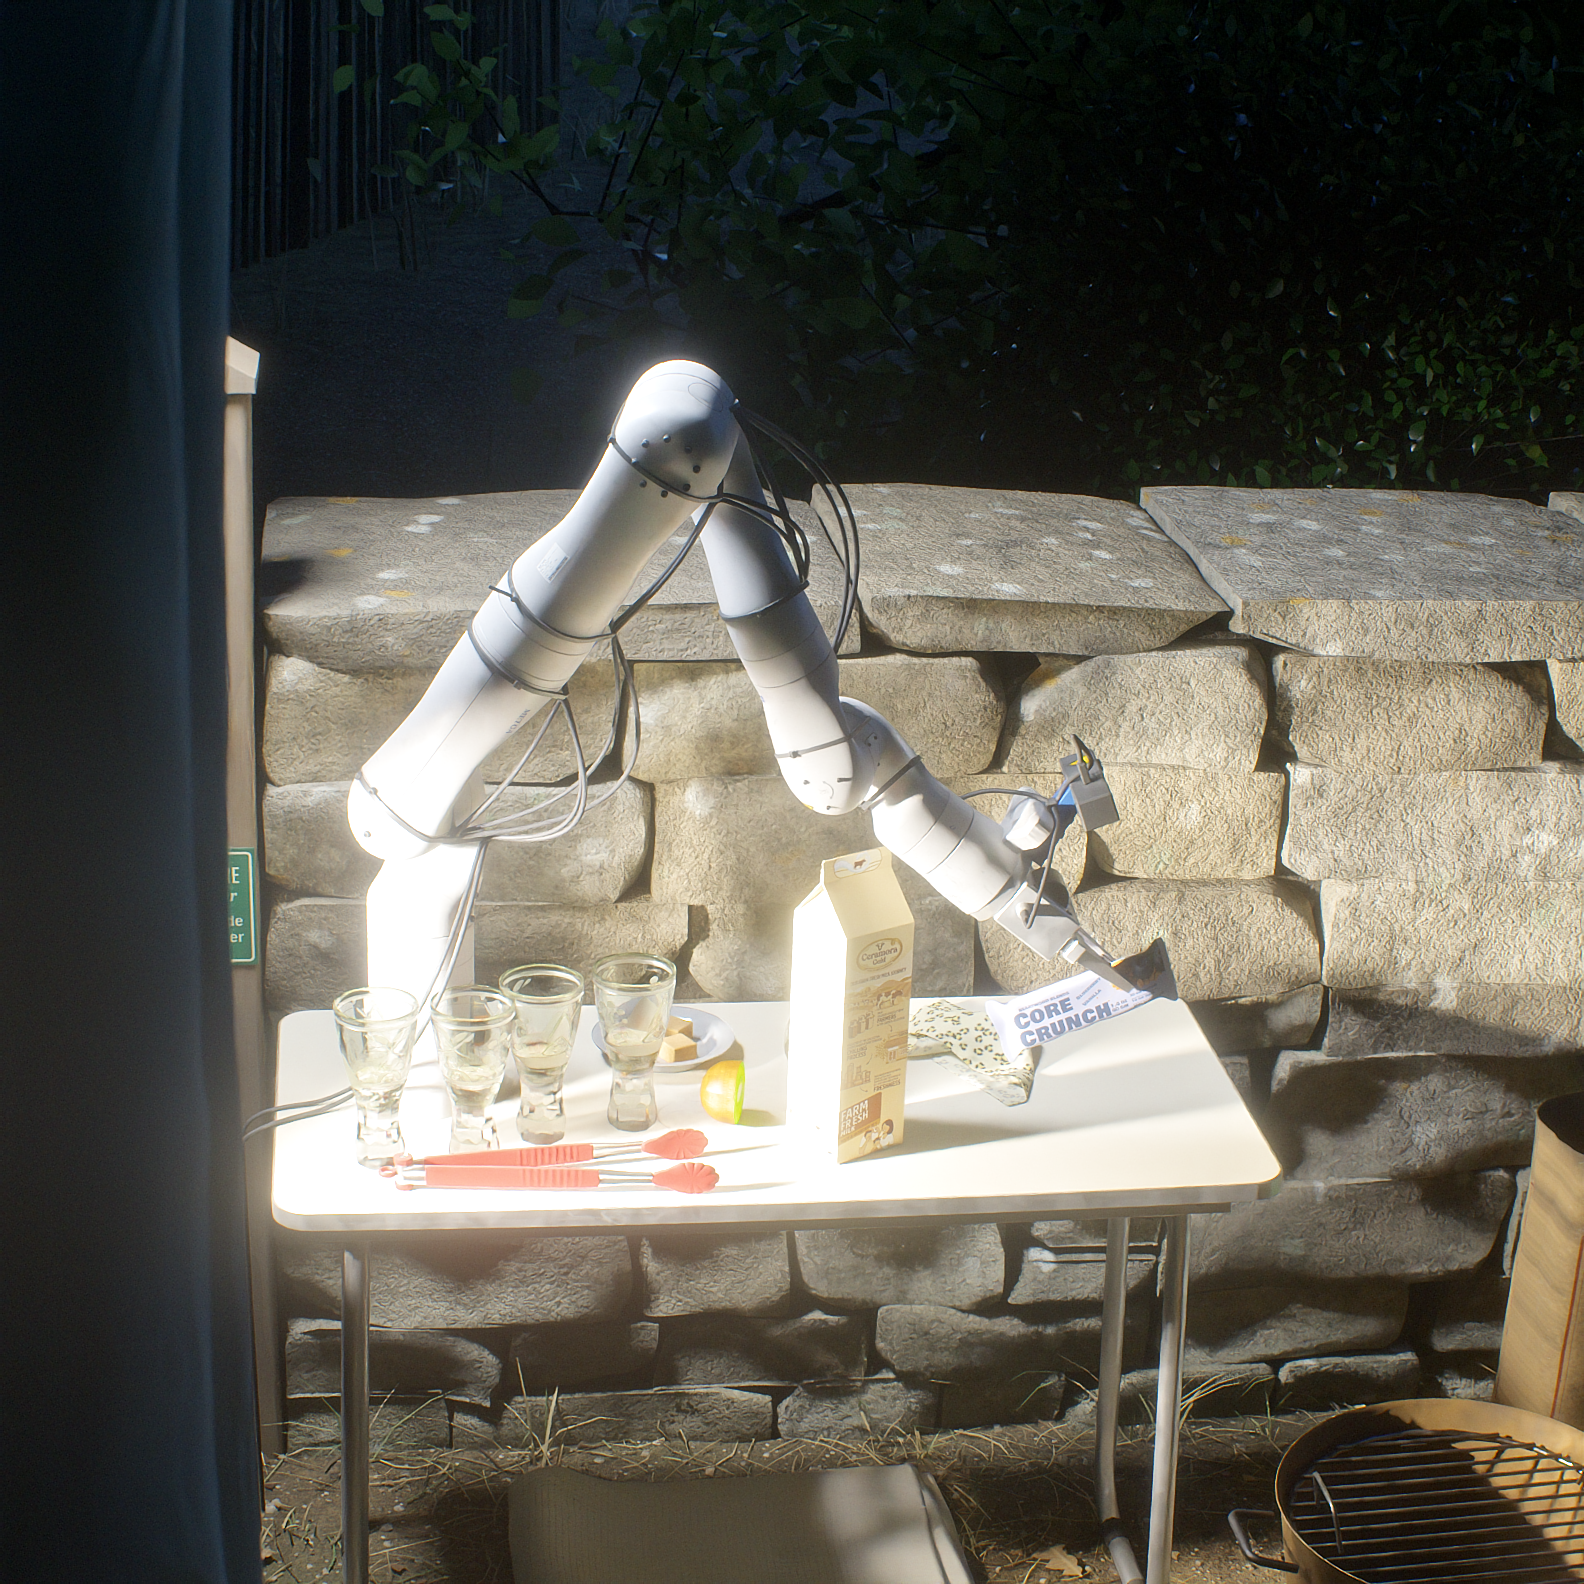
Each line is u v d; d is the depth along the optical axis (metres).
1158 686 3.001
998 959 3.084
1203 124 4.255
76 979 0.552
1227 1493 3.169
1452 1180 3.261
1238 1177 2.648
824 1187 2.609
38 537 0.522
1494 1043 3.192
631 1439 3.226
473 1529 3.060
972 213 5.235
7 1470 0.581
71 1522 0.587
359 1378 2.638
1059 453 4.176
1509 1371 3.130
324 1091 2.740
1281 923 3.123
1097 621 2.984
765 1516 3.061
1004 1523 3.103
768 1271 3.165
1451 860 3.118
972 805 3.042
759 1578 2.963
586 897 2.995
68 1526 0.587
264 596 2.922
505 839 2.636
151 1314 0.583
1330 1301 3.286
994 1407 3.284
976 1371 3.243
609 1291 3.145
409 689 2.909
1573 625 3.045
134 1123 0.568
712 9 5.953
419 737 2.552
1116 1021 2.943
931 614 2.955
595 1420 3.214
